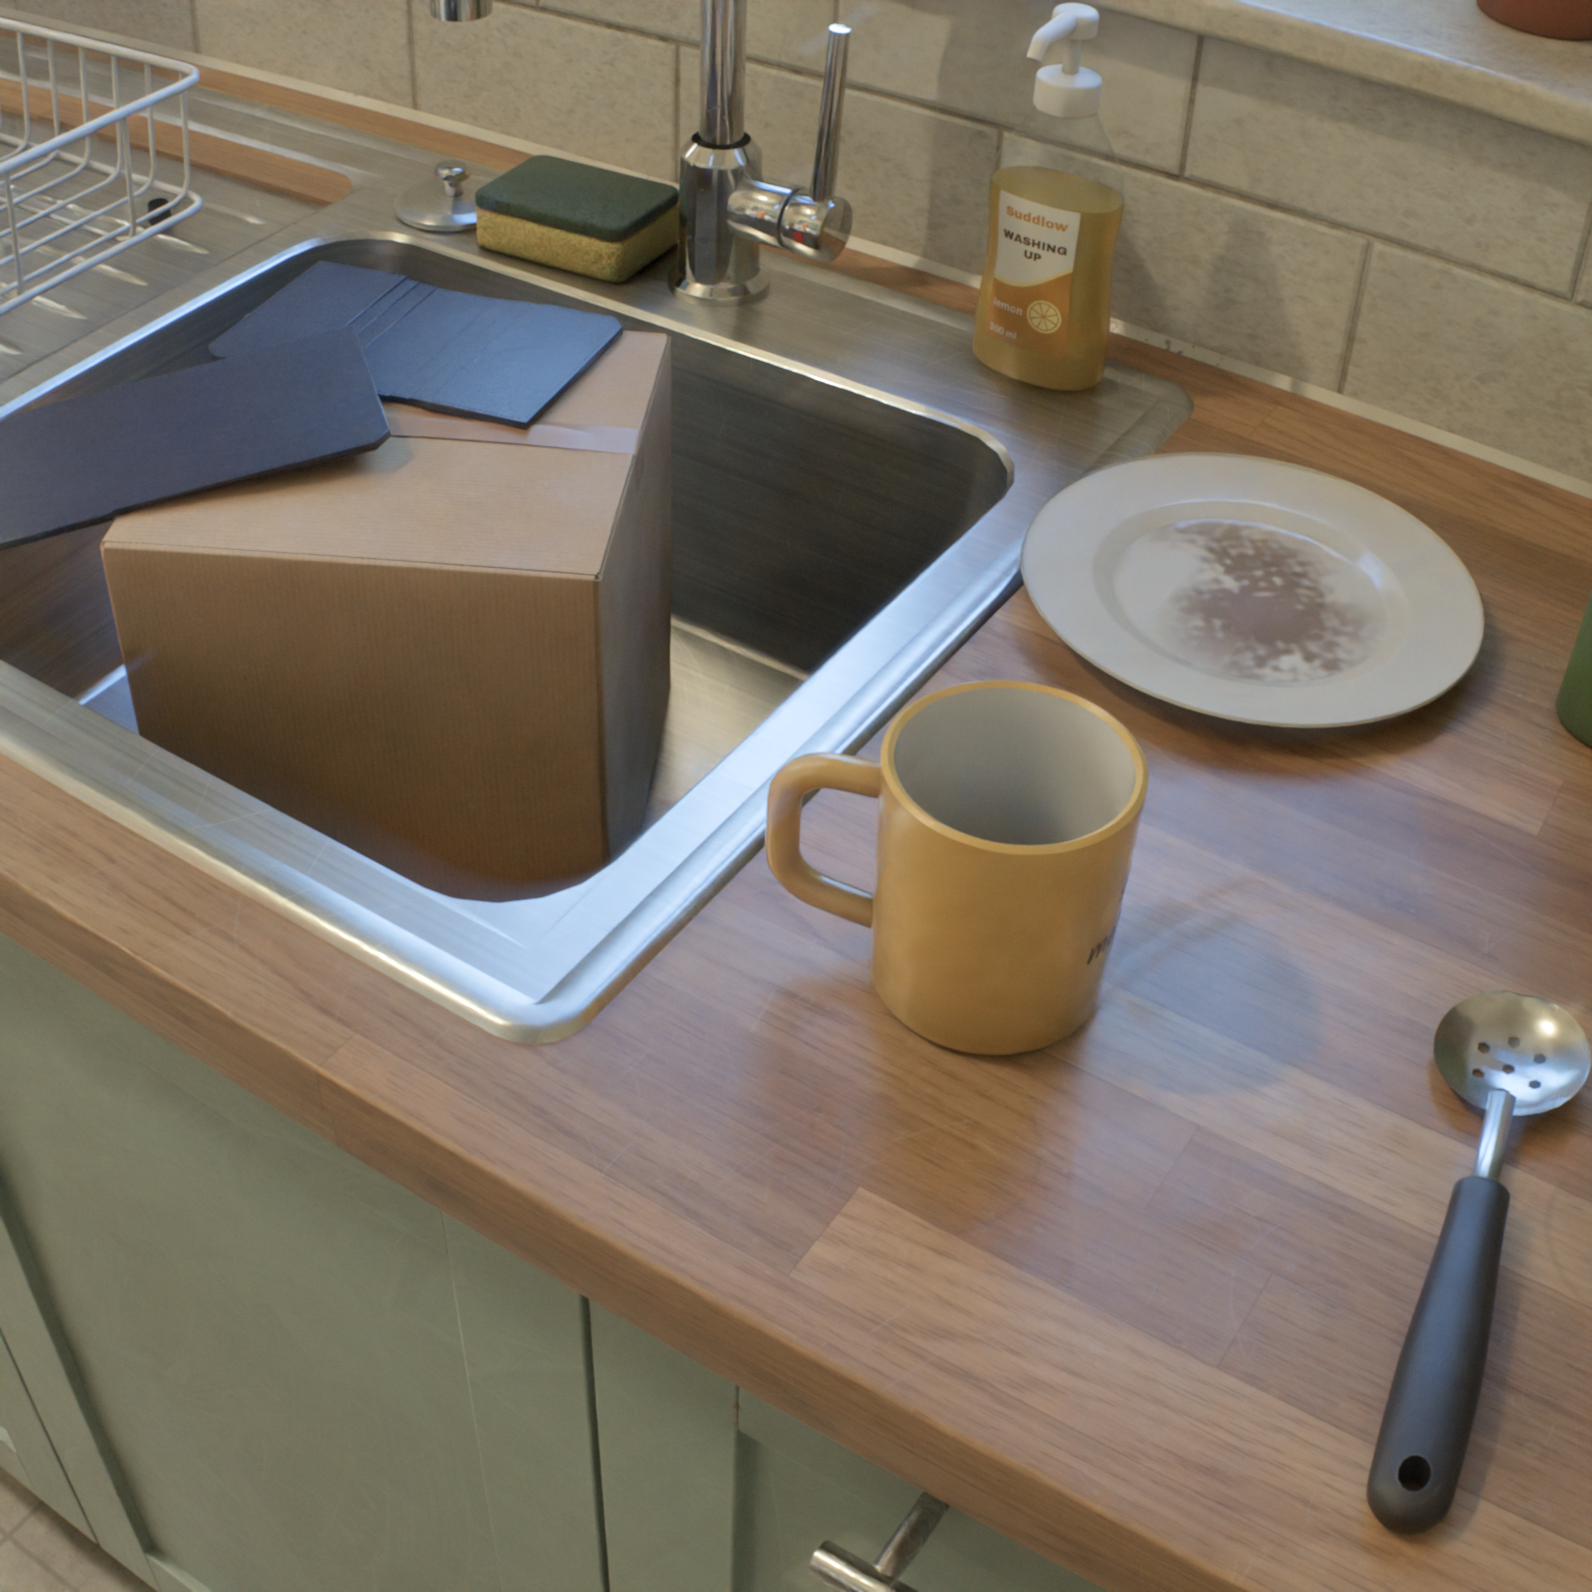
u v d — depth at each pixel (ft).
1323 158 2.986
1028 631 2.701
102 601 3.407
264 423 2.766
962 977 2.046
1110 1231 1.956
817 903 2.184
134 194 3.598
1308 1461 1.757
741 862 2.337
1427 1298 1.842
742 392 3.305
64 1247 3.211
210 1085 2.428
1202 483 2.928
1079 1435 1.779
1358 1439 1.774
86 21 4.400
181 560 2.592
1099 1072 2.113
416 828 2.859
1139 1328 1.869
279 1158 2.492
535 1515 2.612
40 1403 3.795
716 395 3.338
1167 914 2.296
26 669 3.306
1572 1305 1.886
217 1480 3.459
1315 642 2.675
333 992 2.170
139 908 2.258
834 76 3.045
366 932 2.223
